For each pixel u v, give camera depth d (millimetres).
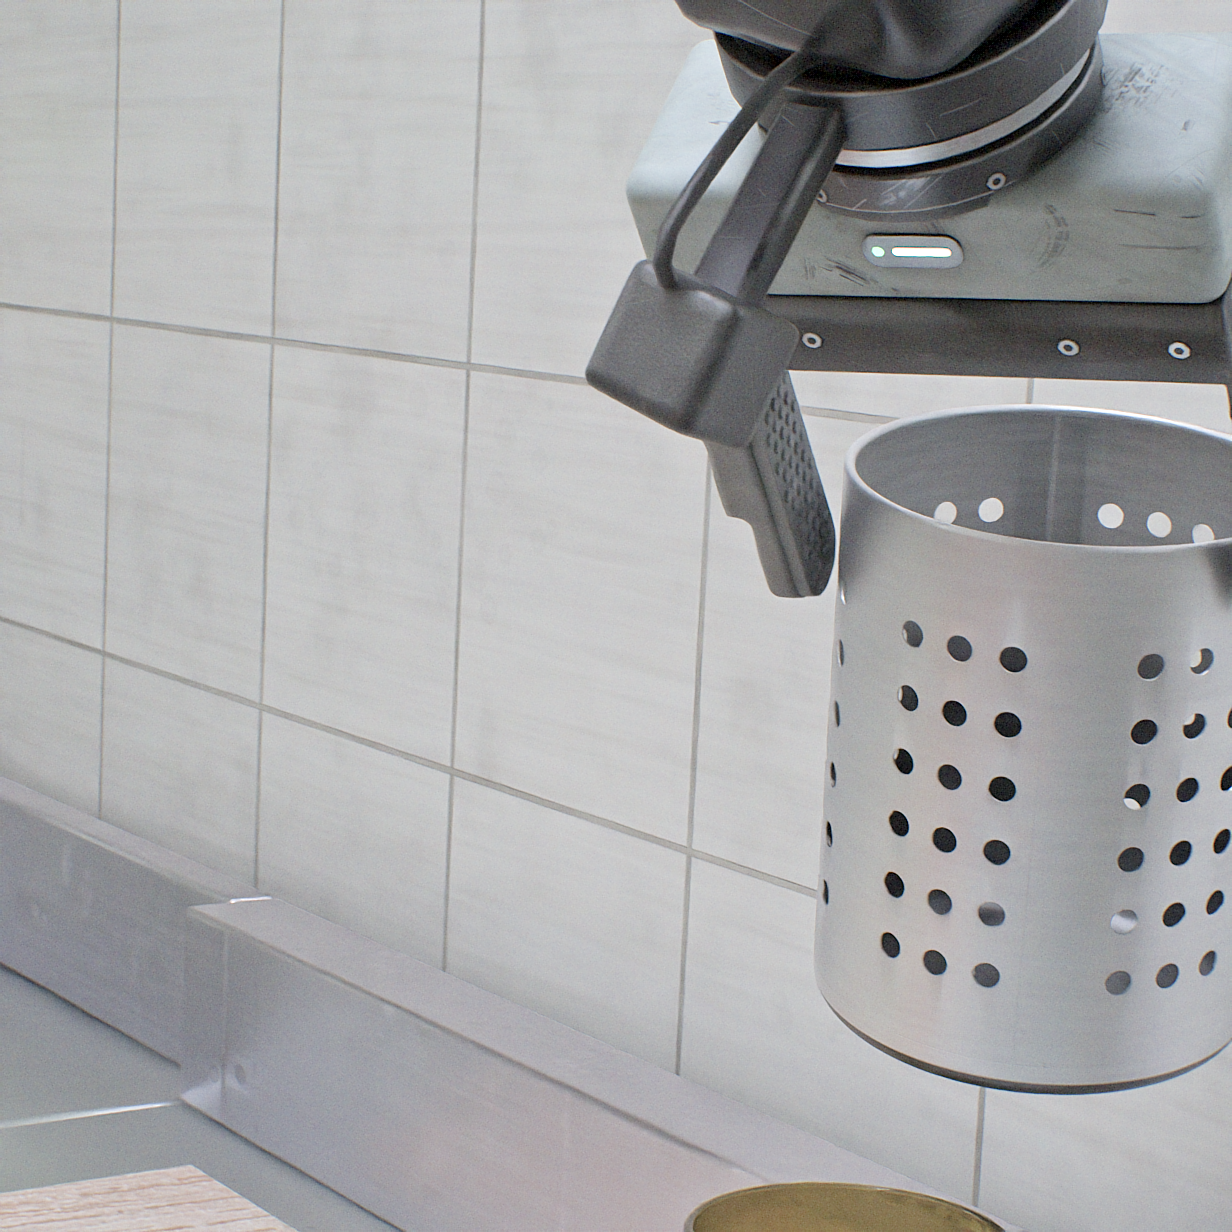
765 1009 984
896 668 653
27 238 1433
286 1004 1140
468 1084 1035
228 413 1273
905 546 643
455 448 1126
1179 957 664
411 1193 1069
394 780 1173
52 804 1391
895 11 506
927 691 648
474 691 1122
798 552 662
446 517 1133
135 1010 1299
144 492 1342
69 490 1406
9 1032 1307
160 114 1313
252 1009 1163
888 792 663
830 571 681
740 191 530
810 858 961
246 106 1249
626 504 1036
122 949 1307
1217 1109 819
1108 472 718
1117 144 546
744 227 525
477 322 1110
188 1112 1206
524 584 1091
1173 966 733
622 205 1031
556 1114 990
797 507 657
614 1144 963
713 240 527
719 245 525
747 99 547
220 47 1265
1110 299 558
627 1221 959
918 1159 923
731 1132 943
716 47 599
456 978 1114
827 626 949
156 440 1330
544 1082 996
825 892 725
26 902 1389
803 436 657
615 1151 963
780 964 976
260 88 1238
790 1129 949
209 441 1288
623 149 1029
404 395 1155
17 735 1466
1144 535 720
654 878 1032
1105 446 716
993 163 541
